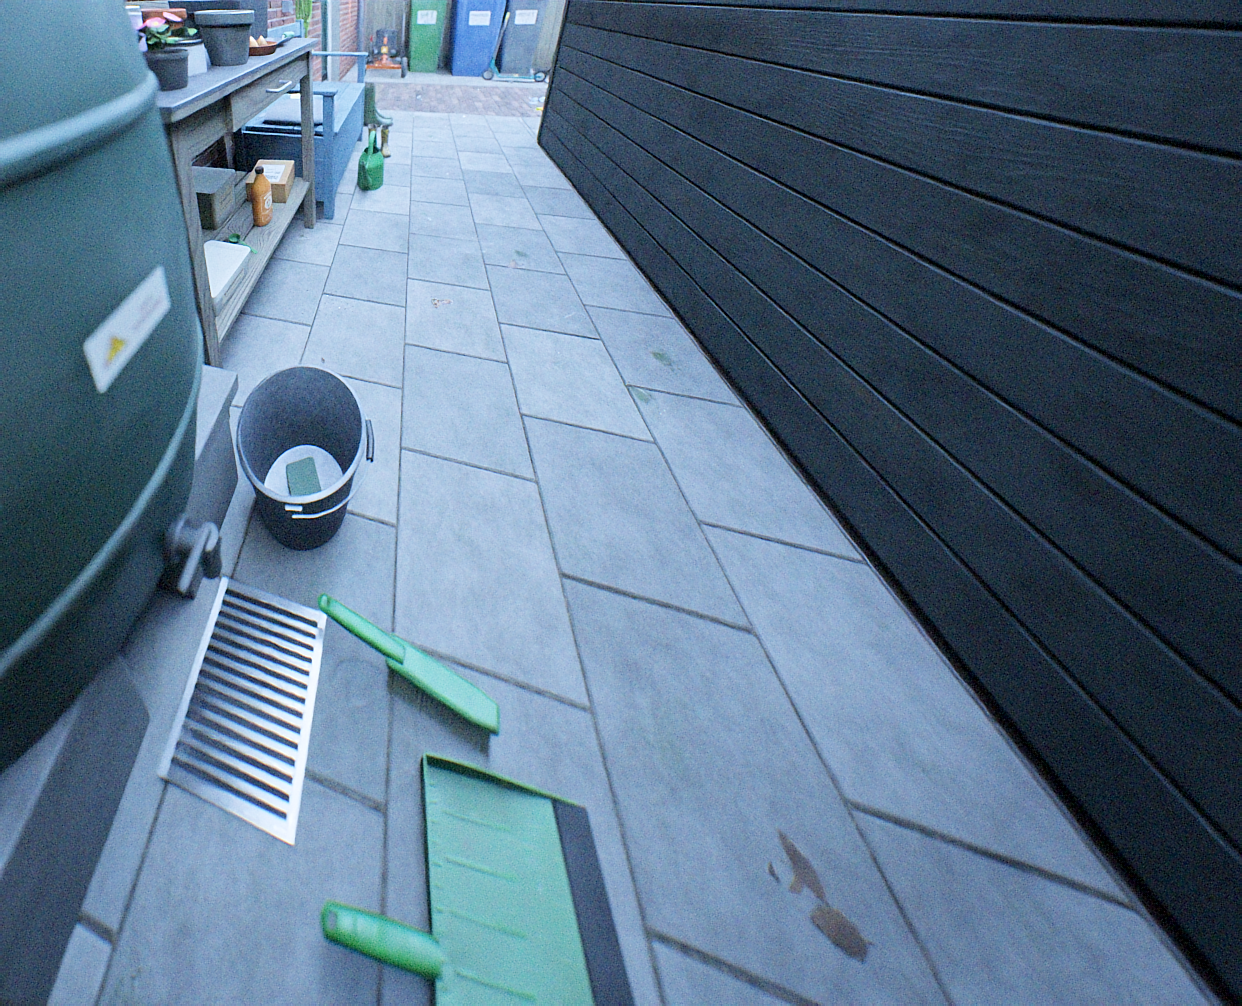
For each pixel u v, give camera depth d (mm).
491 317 1271
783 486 830
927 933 438
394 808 508
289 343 1189
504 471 865
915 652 621
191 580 405
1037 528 541
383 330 1228
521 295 1360
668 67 1382
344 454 846
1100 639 484
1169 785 437
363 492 831
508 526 775
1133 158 486
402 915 449
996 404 580
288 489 834
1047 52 558
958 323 626
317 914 451
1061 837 485
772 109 974
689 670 609
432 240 1669
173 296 403
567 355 1134
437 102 3746
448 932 440
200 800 515
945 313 641
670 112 1354
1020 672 541
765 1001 409
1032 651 533
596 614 665
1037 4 571
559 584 699
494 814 502
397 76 4930
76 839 436
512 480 848
